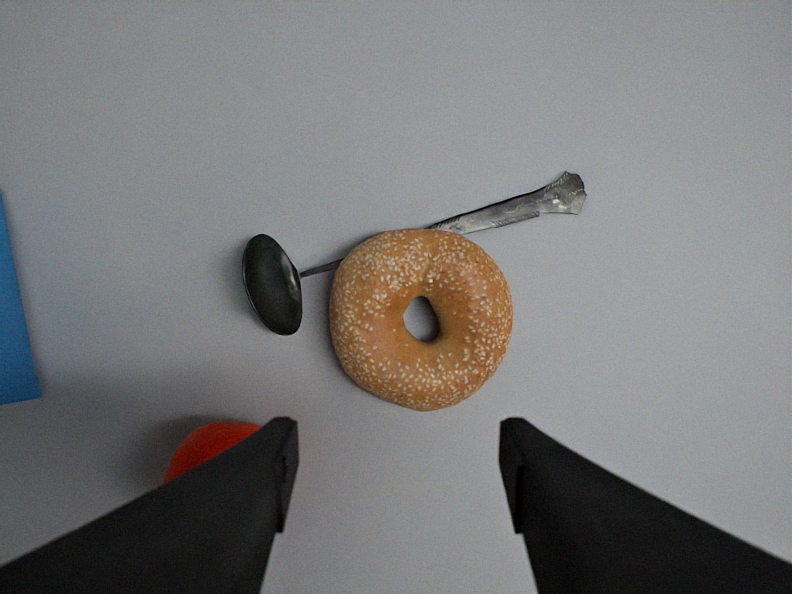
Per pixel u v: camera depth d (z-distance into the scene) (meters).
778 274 0.335
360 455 0.328
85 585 0.080
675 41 0.332
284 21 0.324
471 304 0.300
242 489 0.105
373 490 0.329
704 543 0.089
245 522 0.097
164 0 0.322
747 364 0.335
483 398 0.330
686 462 0.335
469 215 0.324
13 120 0.320
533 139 0.330
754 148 0.334
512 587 0.332
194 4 0.323
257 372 0.326
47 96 0.321
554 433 0.332
